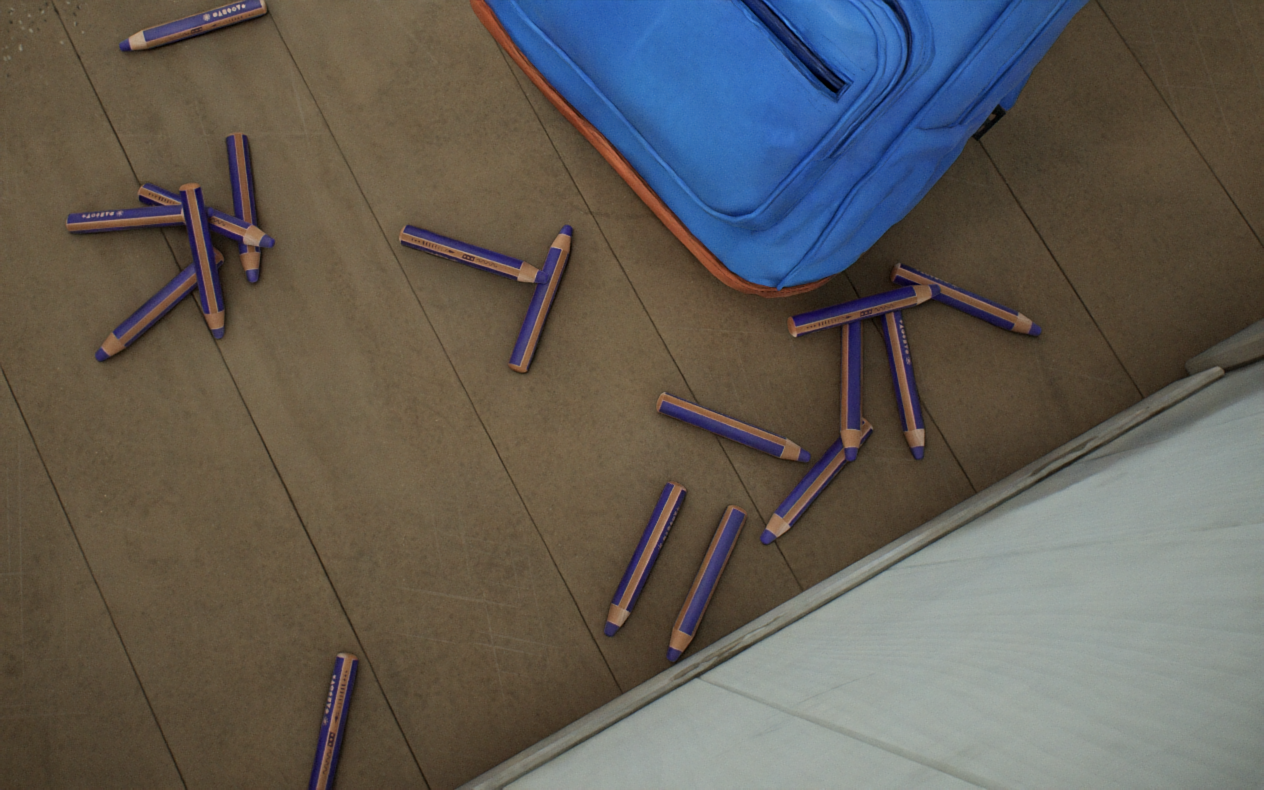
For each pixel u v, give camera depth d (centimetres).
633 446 101.8
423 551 99.7
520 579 99.3
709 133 85.9
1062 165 107.7
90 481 100.6
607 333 103.9
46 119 107.5
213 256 101.7
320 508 100.4
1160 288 105.3
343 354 103.2
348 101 108.2
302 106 108.1
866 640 66.7
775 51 81.2
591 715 94.3
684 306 104.5
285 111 107.9
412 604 98.8
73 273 104.5
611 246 105.6
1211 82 109.6
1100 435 95.3
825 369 103.4
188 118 107.7
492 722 96.9
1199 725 29.2
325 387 102.6
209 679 97.3
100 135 107.2
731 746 57.7
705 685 84.0
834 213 90.3
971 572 70.0
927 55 79.7
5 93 108.0
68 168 106.5
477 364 103.1
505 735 96.7
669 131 87.8
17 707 96.7
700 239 95.7
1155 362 103.9
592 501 100.7
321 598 98.8
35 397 102.1
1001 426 102.5
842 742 46.6
